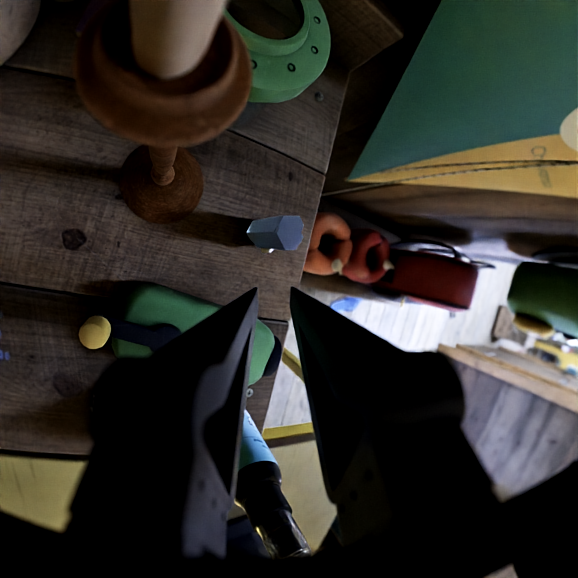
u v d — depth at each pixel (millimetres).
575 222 315
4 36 61
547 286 437
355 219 800
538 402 1236
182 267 175
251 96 103
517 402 1357
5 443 126
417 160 289
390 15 130
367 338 64
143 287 143
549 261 561
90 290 146
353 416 74
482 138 200
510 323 2504
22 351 128
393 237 913
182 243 171
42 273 127
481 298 2276
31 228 118
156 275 167
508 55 106
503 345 3315
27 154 105
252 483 128
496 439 1420
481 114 169
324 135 205
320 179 214
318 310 82
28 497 146
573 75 89
